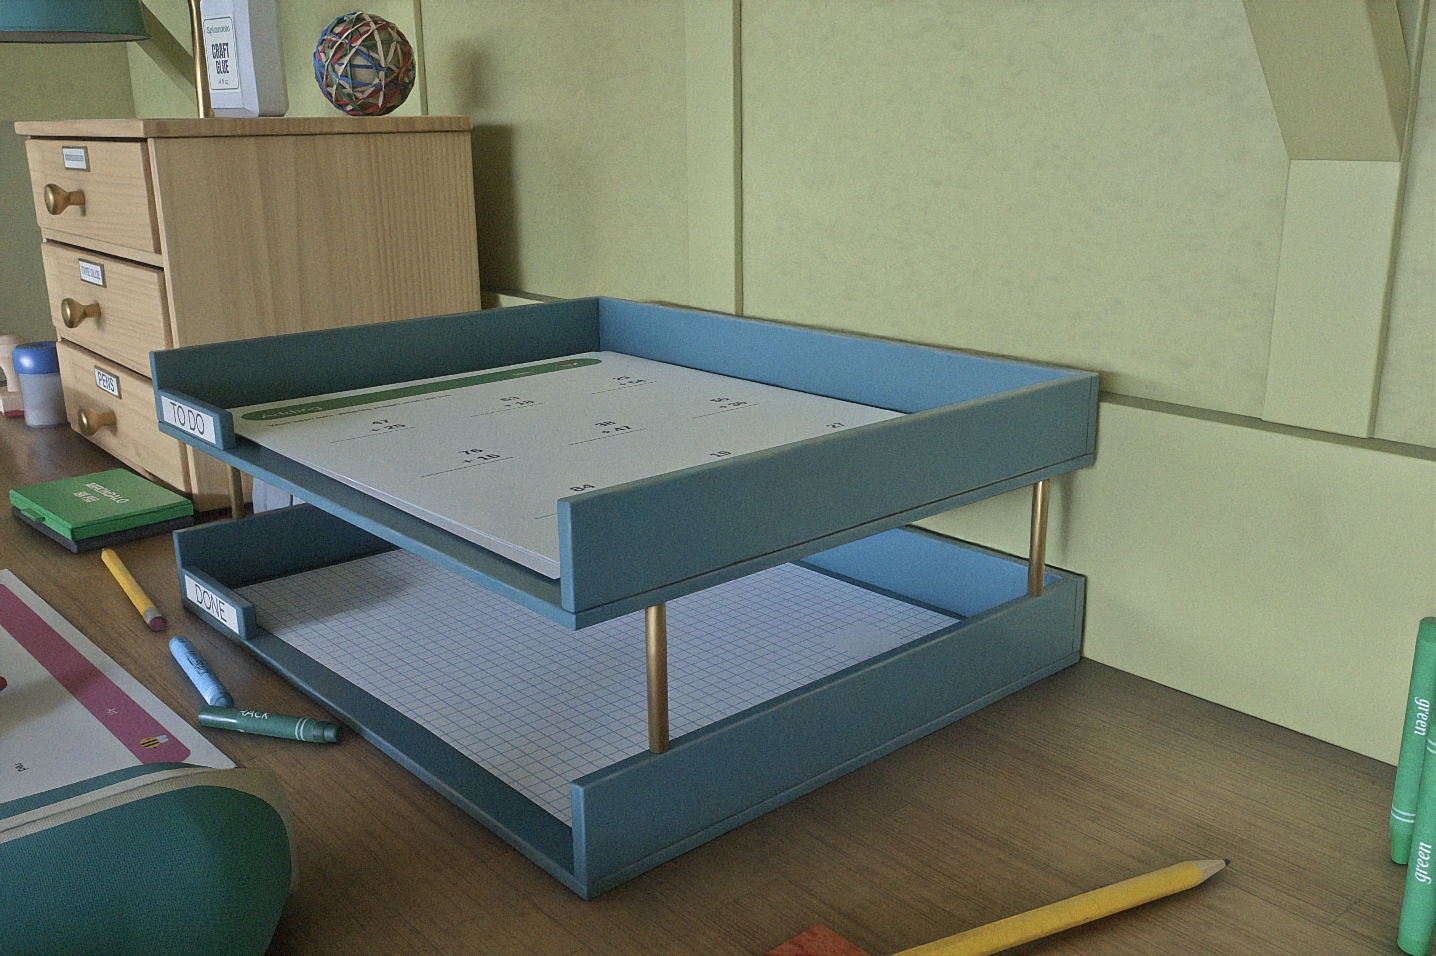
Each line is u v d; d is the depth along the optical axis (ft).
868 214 1.945
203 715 1.547
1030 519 1.742
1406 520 1.365
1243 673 1.543
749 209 2.143
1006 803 1.361
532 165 2.609
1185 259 1.568
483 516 1.354
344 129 2.372
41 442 2.950
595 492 1.124
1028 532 1.748
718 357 2.109
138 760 1.474
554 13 2.456
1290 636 1.488
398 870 1.255
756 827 1.322
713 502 1.206
